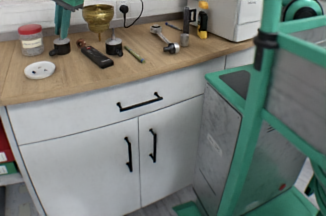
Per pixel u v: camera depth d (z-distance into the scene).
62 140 0.554
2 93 0.462
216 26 0.899
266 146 0.505
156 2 1.053
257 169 0.520
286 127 0.303
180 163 0.810
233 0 0.804
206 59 0.730
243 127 0.386
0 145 0.534
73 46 0.786
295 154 0.580
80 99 0.562
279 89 0.327
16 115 0.484
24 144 0.505
